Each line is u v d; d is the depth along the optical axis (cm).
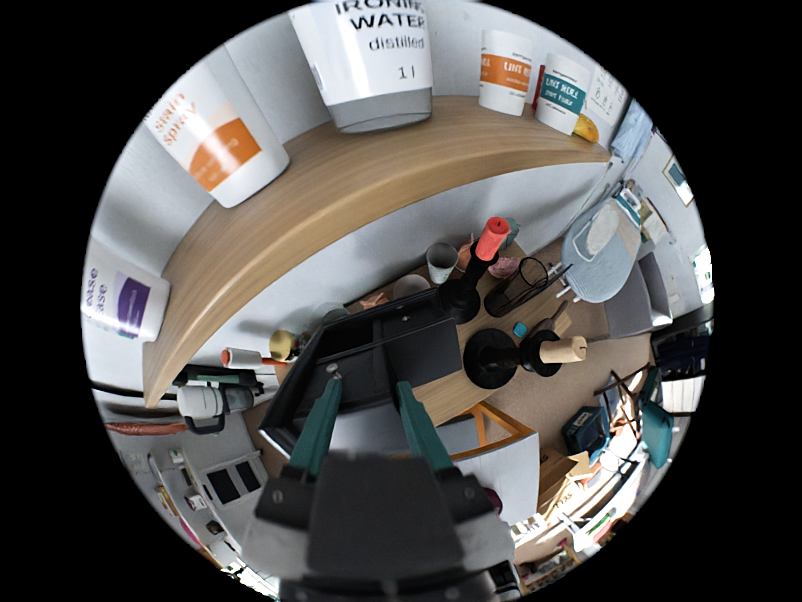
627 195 67.8
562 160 8.0
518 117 8.8
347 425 12.6
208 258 7.3
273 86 5.5
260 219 7.0
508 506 26.0
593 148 7.2
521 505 24.8
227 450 81.9
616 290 34.0
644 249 73.9
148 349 7.3
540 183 39.7
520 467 30.7
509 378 38.8
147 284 5.2
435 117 8.7
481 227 51.0
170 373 6.6
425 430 8.9
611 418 64.7
